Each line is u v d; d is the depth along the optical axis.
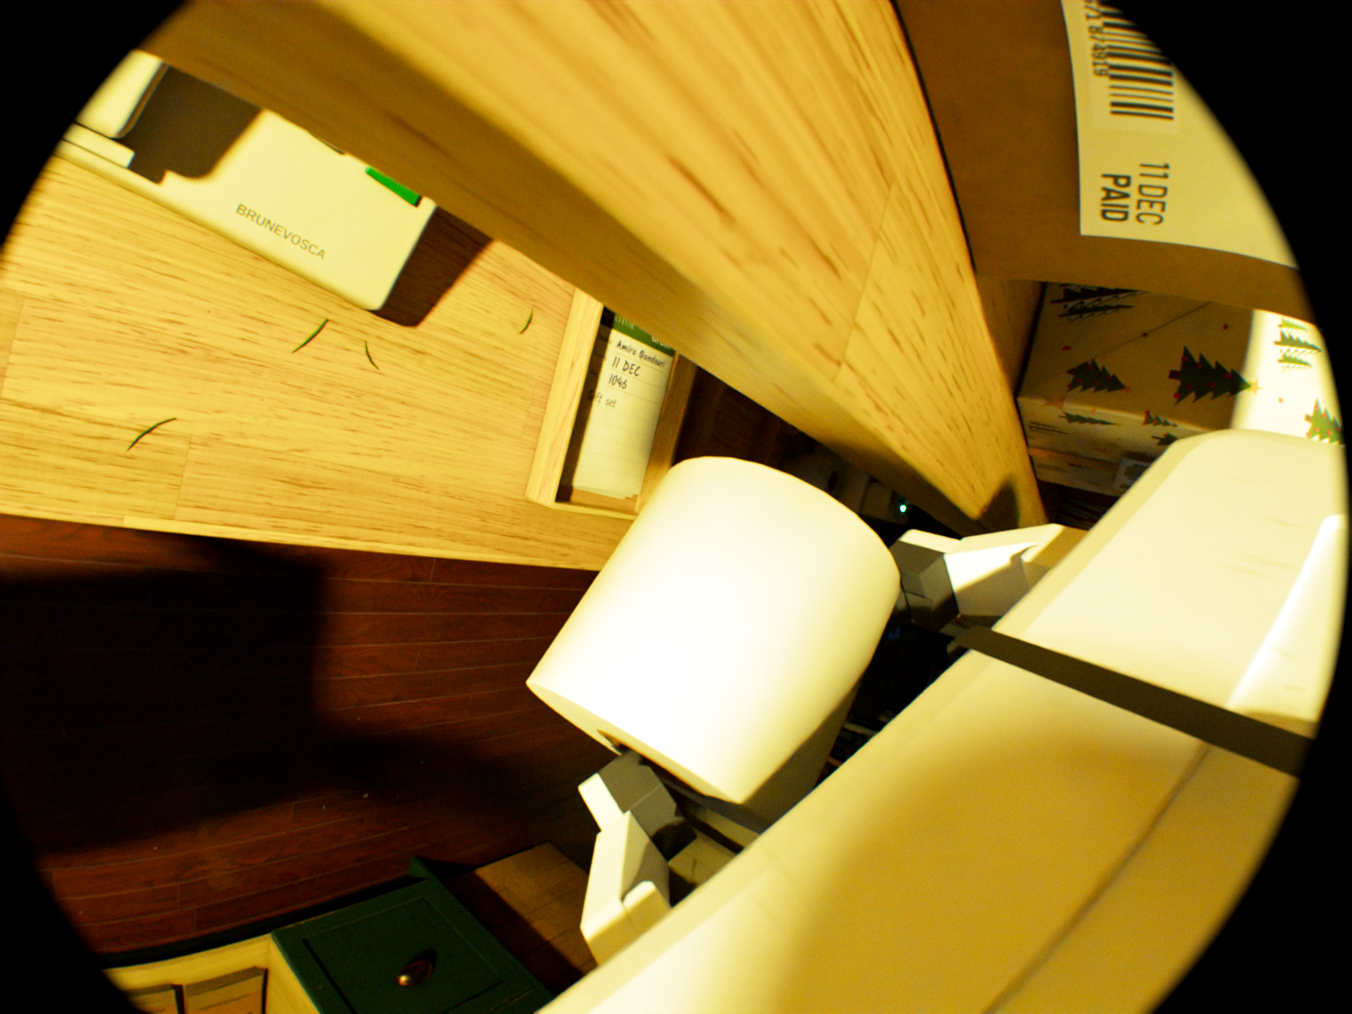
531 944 1.608
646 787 0.118
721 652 0.114
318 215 0.276
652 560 0.129
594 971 0.080
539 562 0.499
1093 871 0.062
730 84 0.051
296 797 1.346
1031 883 0.064
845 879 0.075
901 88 0.077
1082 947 0.057
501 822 1.943
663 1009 0.070
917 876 0.071
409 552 0.403
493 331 0.407
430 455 0.396
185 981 1.092
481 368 0.408
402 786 1.587
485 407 0.419
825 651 0.121
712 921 0.078
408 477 0.388
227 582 1.121
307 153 0.259
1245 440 0.106
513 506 0.462
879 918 0.069
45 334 0.224
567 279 0.069
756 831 0.139
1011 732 0.082
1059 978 0.056
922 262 0.099
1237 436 0.108
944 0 0.065
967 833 0.073
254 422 0.307
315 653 1.303
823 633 0.121
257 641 1.195
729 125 0.052
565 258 0.061
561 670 0.122
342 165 0.272
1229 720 0.058
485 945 1.433
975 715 0.087
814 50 0.059
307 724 1.328
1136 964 0.053
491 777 1.850
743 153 0.055
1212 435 0.113
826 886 0.076
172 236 0.254
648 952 0.078
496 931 1.618
